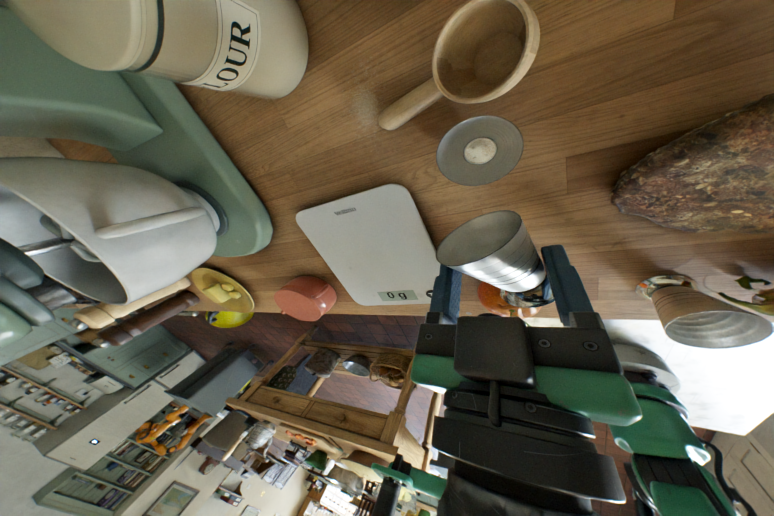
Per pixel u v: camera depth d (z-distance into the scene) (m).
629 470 0.311
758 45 0.142
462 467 0.080
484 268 0.129
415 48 0.192
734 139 0.137
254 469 5.310
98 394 3.718
